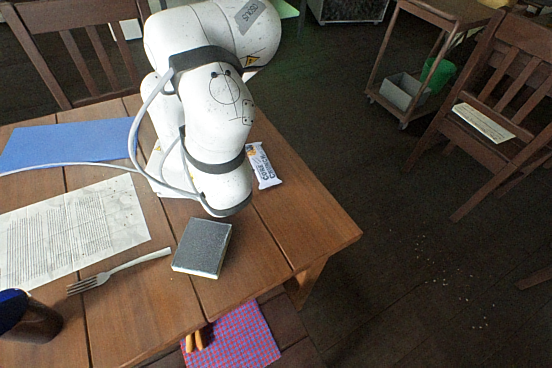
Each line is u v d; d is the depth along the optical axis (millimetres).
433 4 1613
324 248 589
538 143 1045
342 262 1349
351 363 1089
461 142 1334
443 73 1902
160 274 539
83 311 494
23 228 585
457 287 1297
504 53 1263
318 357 713
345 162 1767
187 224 610
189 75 275
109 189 658
